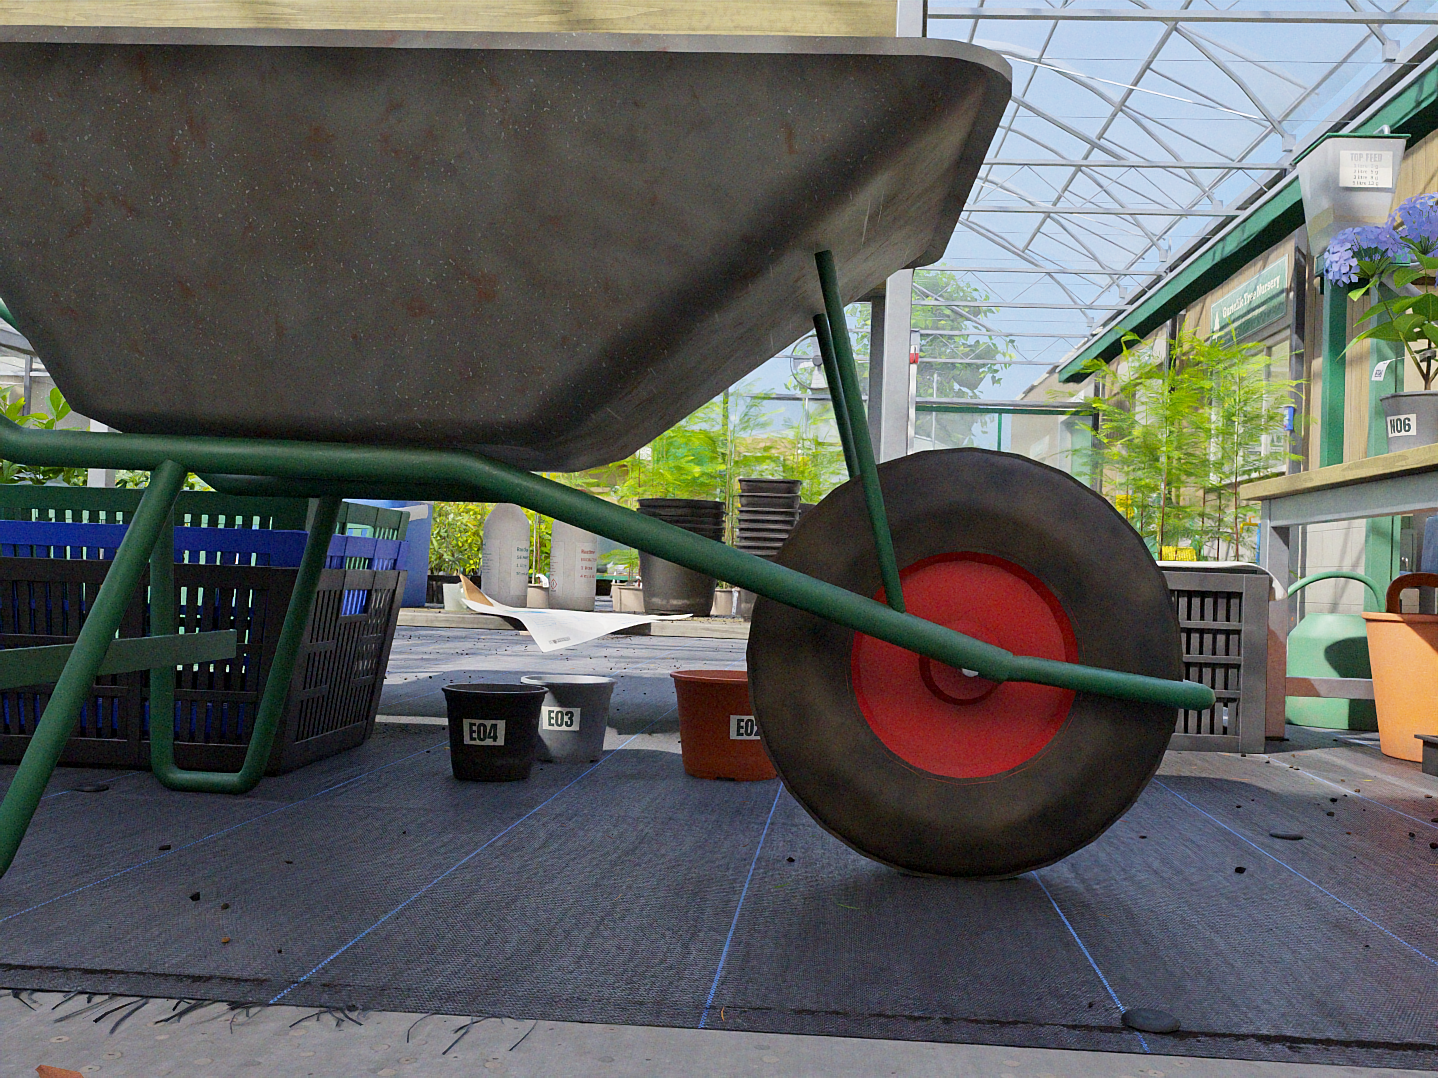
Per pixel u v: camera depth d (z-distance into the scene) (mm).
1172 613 1152
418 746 1890
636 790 1576
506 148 944
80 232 990
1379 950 978
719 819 1406
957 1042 752
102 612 1012
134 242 990
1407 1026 807
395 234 974
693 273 973
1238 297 10083
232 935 908
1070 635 1155
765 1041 742
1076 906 1077
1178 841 1376
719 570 1078
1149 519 4724
